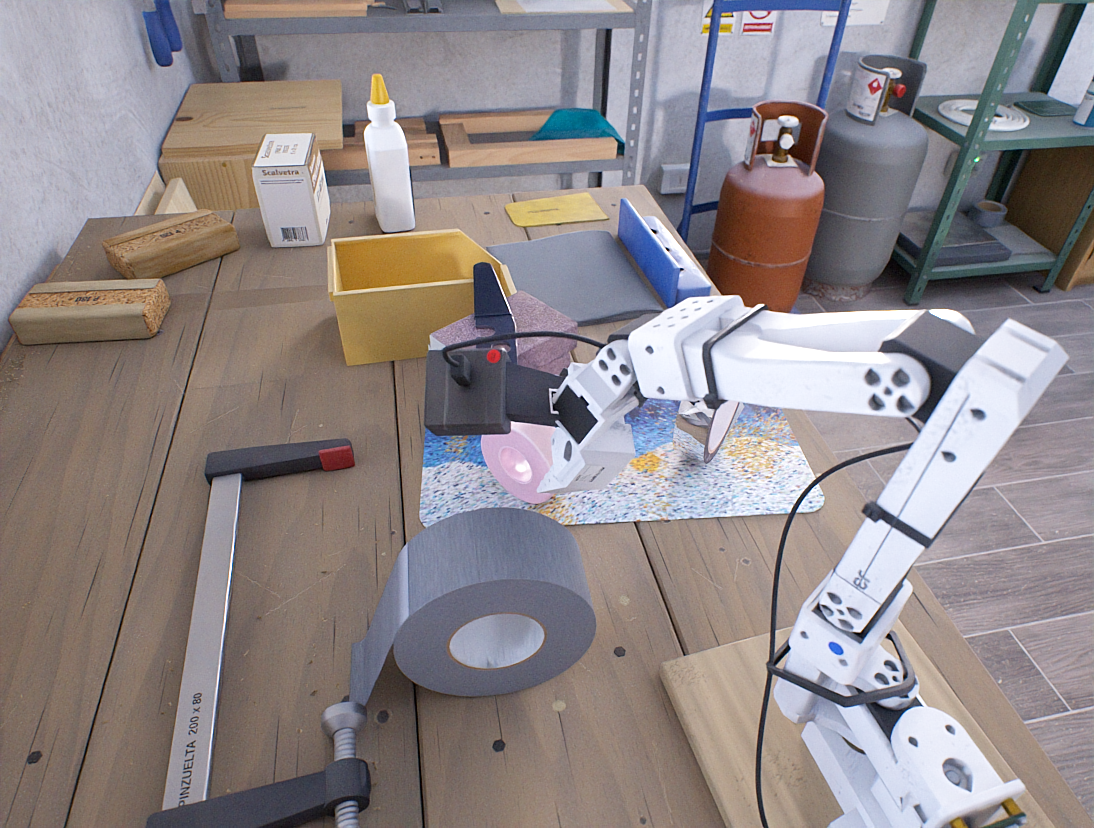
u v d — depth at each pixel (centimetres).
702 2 198.4
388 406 63.6
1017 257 234.6
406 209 86.4
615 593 49.6
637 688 44.4
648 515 54.8
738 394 31.2
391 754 40.9
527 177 219.3
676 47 204.5
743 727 41.5
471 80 198.5
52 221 86.8
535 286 78.4
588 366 37.0
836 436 184.1
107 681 43.7
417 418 62.5
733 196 190.2
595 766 40.8
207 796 37.9
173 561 50.4
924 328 26.8
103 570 49.6
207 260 81.0
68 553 50.6
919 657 45.2
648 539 53.3
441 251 73.9
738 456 60.0
